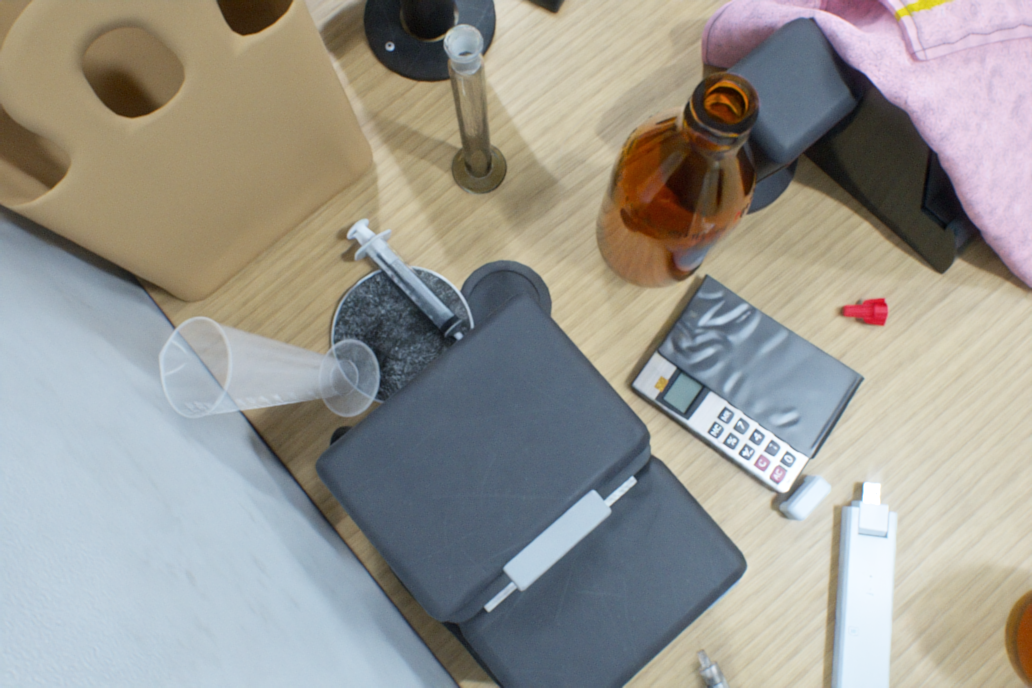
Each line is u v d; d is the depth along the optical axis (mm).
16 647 187
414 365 530
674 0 580
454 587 371
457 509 377
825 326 540
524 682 398
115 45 436
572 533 377
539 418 385
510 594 406
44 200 351
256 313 541
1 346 296
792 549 515
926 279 545
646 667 503
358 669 374
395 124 564
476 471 380
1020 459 525
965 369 535
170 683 231
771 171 466
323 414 530
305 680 314
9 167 390
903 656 504
